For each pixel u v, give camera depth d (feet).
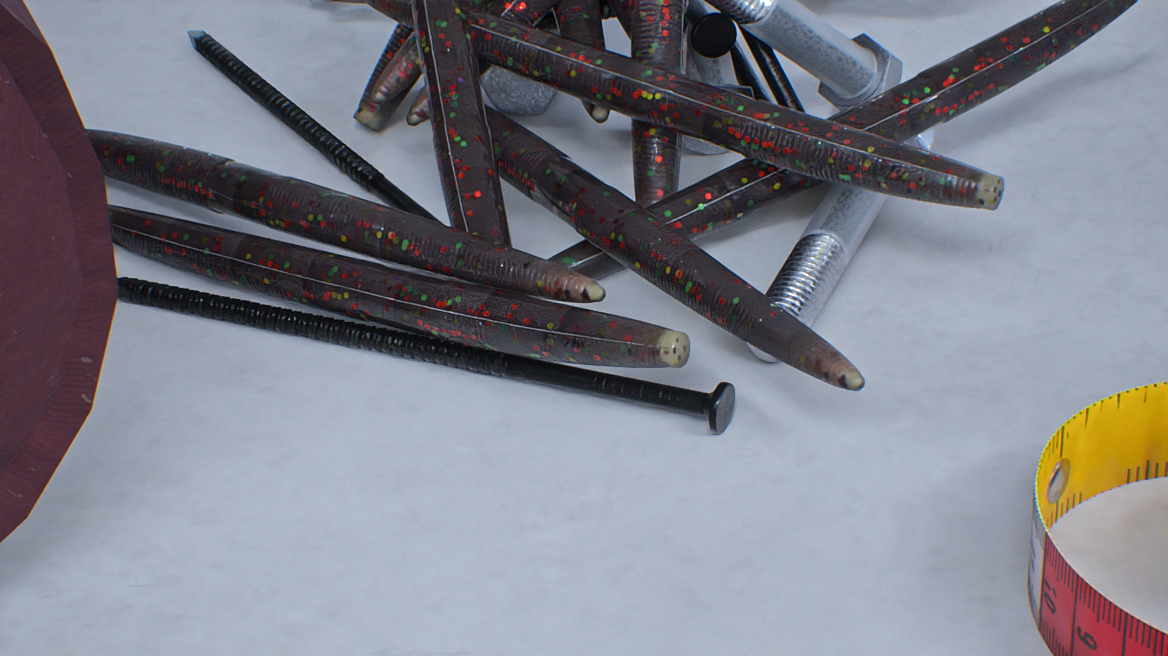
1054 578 1.329
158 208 1.719
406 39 1.772
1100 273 1.630
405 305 1.552
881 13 1.909
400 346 1.564
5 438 1.330
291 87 1.843
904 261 1.647
